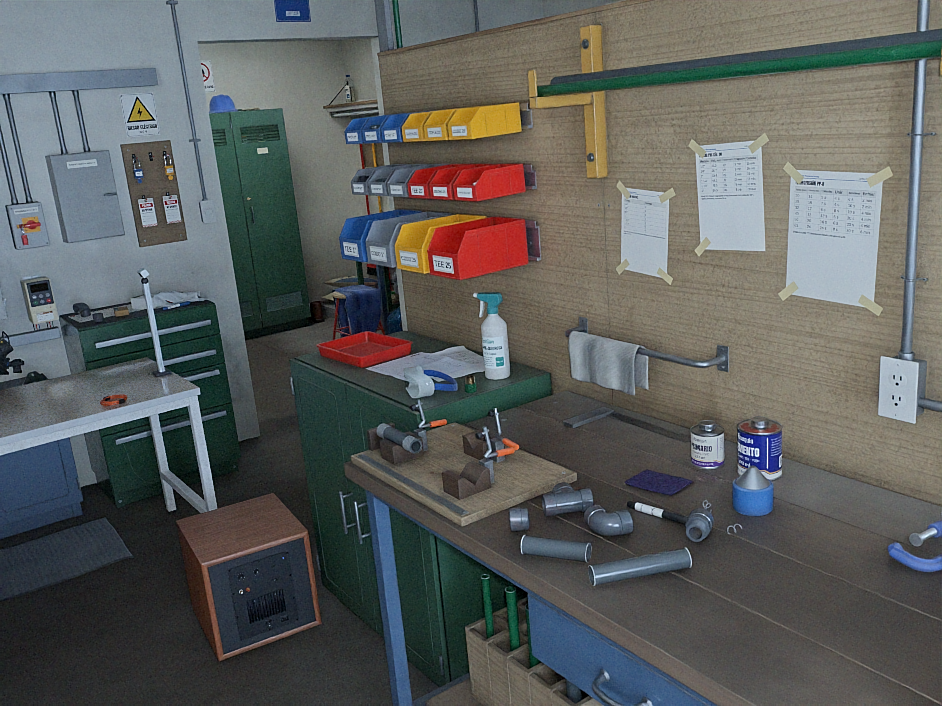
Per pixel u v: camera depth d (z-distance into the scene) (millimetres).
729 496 1718
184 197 4425
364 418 2496
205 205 4445
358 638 2898
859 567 1430
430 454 2016
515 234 2393
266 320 7178
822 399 1775
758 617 1320
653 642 1282
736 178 1825
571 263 2313
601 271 2225
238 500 4064
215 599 2755
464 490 1768
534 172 2347
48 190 4060
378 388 2469
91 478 4396
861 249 1632
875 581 1386
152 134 4281
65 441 3911
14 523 3893
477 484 1785
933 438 1600
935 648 1213
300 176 7674
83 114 4091
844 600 1343
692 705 1280
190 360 4127
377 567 2105
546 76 2230
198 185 4455
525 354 2572
